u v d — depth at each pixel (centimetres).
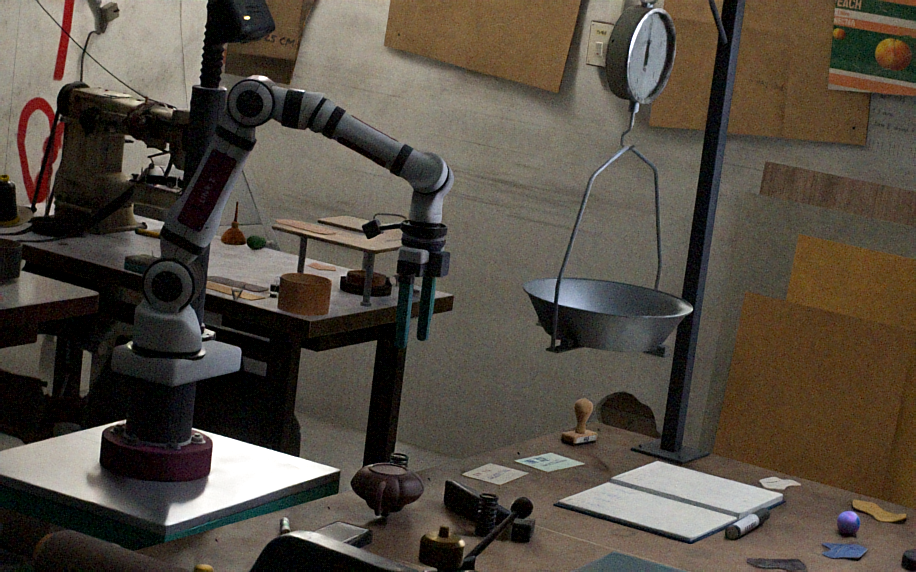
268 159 747.6
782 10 646.2
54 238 577.8
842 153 642.1
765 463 652.2
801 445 646.7
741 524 366.1
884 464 634.0
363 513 355.2
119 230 596.3
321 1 730.3
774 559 356.7
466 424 717.4
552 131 690.6
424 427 725.9
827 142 644.1
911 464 631.0
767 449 651.9
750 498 383.3
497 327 707.9
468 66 702.3
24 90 693.9
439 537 265.4
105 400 564.2
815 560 359.0
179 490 360.2
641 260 679.1
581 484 384.9
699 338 671.6
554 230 693.7
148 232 594.7
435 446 724.4
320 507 355.6
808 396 645.8
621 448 410.0
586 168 685.8
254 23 363.4
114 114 584.9
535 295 384.9
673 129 669.2
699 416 674.2
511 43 693.9
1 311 500.4
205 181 359.5
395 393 573.6
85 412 568.6
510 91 697.0
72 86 598.3
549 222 694.4
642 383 683.1
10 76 687.8
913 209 631.3
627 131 375.5
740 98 656.1
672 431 408.6
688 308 381.3
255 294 544.7
